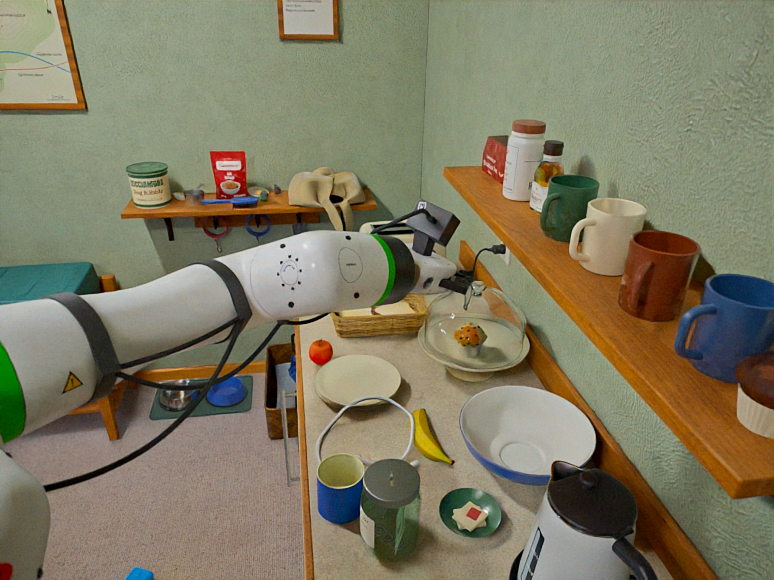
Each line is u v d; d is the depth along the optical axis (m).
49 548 1.989
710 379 0.627
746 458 0.520
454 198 2.101
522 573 0.858
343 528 0.997
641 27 0.952
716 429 0.554
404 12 2.290
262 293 0.710
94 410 2.434
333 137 2.465
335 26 2.252
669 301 0.719
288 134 2.427
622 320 0.738
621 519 0.754
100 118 2.274
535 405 1.217
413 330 1.561
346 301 0.705
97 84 2.218
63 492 2.208
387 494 0.889
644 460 1.017
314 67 2.325
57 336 0.532
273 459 2.384
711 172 0.813
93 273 2.413
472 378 1.383
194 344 0.639
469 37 1.824
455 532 0.968
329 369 1.373
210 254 2.607
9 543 0.340
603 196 1.097
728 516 0.823
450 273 0.875
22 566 0.354
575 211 0.939
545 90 1.314
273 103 2.360
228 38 2.224
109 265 2.550
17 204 2.367
